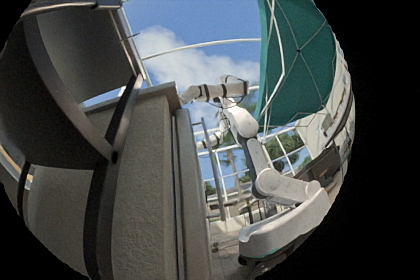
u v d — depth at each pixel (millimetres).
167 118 393
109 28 293
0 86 56
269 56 1552
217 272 349
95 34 297
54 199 220
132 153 296
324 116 2441
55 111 107
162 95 441
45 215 169
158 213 185
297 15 951
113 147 194
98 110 481
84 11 236
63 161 190
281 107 2256
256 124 805
